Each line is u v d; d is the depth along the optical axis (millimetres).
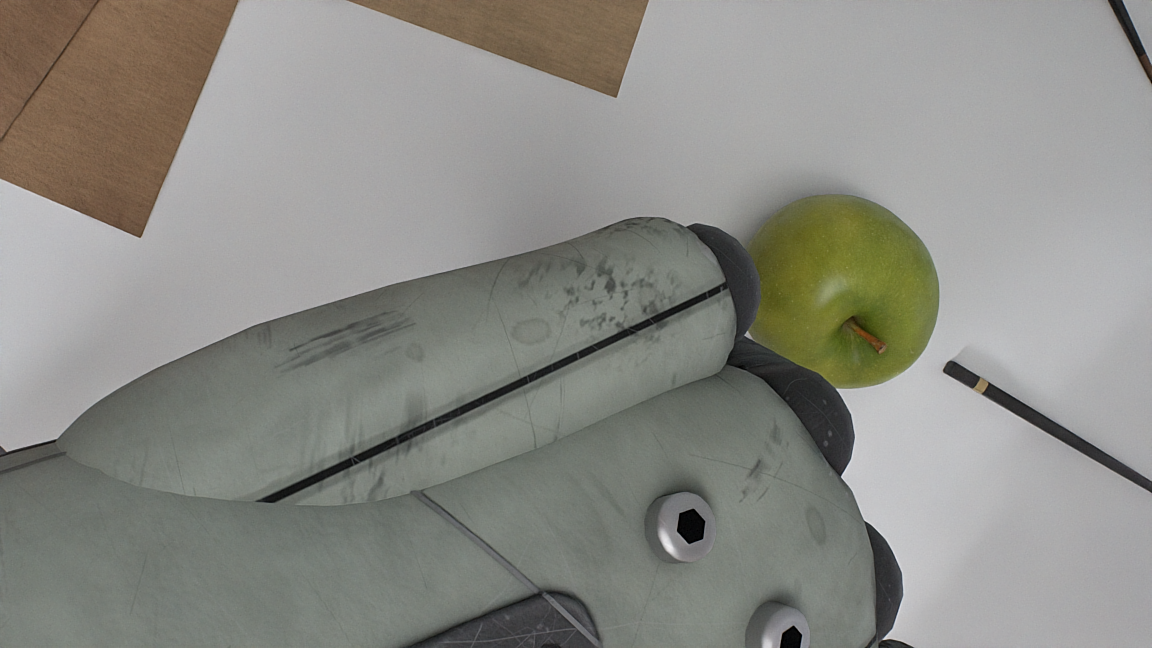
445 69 426
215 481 64
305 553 63
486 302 78
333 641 61
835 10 441
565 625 69
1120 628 512
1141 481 492
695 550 74
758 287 95
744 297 92
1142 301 482
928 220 463
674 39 435
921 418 479
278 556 62
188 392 68
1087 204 471
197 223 425
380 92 424
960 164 460
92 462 64
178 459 64
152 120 414
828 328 373
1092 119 464
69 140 412
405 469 70
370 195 431
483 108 431
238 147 421
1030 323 477
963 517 490
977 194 463
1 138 409
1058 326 479
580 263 83
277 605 60
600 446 78
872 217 376
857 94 449
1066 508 496
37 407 430
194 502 63
